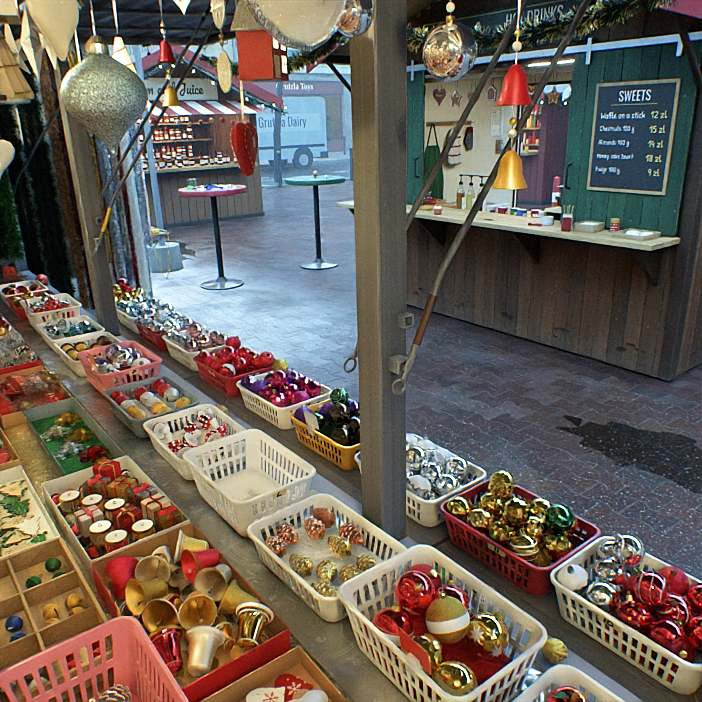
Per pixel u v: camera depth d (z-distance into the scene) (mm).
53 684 807
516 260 4931
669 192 3838
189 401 1653
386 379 1038
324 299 6351
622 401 3921
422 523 1277
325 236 9789
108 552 1099
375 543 1105
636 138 3908
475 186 7111
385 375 1034
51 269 4164
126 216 4375
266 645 879
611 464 3224
